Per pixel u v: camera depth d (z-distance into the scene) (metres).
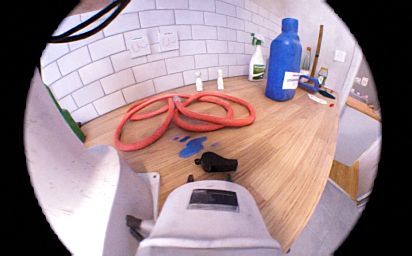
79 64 0.231
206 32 0.420
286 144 0.172
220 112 0.281
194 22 0.367
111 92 0.365
